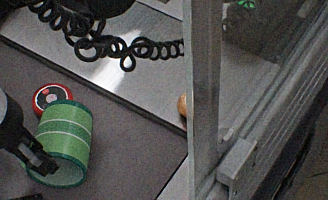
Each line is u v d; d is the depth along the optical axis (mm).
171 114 1026
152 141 997
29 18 1163
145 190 948
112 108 1037
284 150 995
